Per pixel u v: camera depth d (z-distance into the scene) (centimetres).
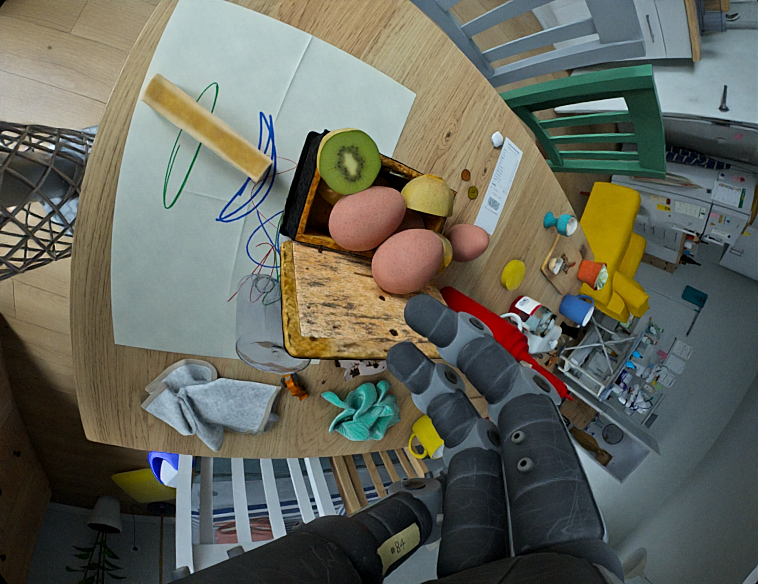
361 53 23.3
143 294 23.4
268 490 54.7
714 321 215.9
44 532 55.3
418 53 25.7
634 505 225.5
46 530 57.4
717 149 109.6
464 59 28.3
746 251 133.4
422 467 88.7
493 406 5.7
